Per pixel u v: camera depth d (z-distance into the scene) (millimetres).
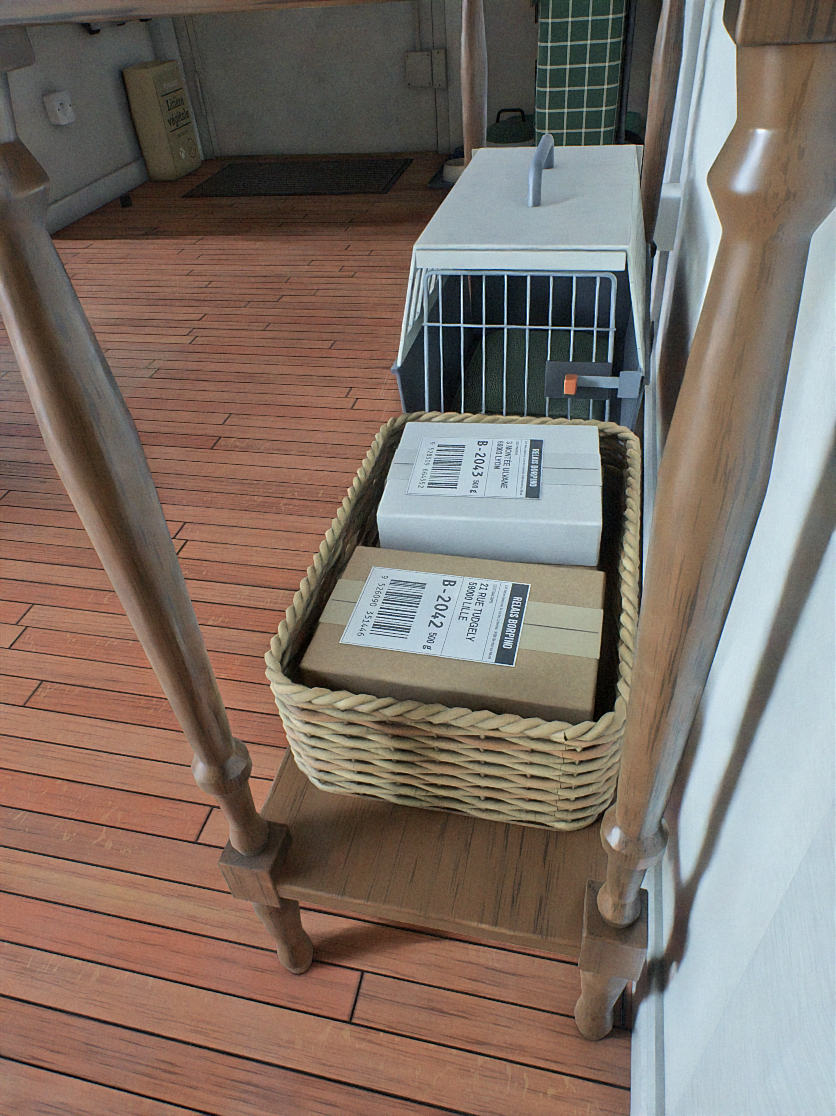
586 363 742
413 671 511
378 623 547
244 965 642
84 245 2239
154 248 2170
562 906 491
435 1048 585
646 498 997
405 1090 565
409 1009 607
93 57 2478
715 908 397
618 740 479
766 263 202
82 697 885
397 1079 571
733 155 192
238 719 844
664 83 941
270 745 815
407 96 2696
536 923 484
